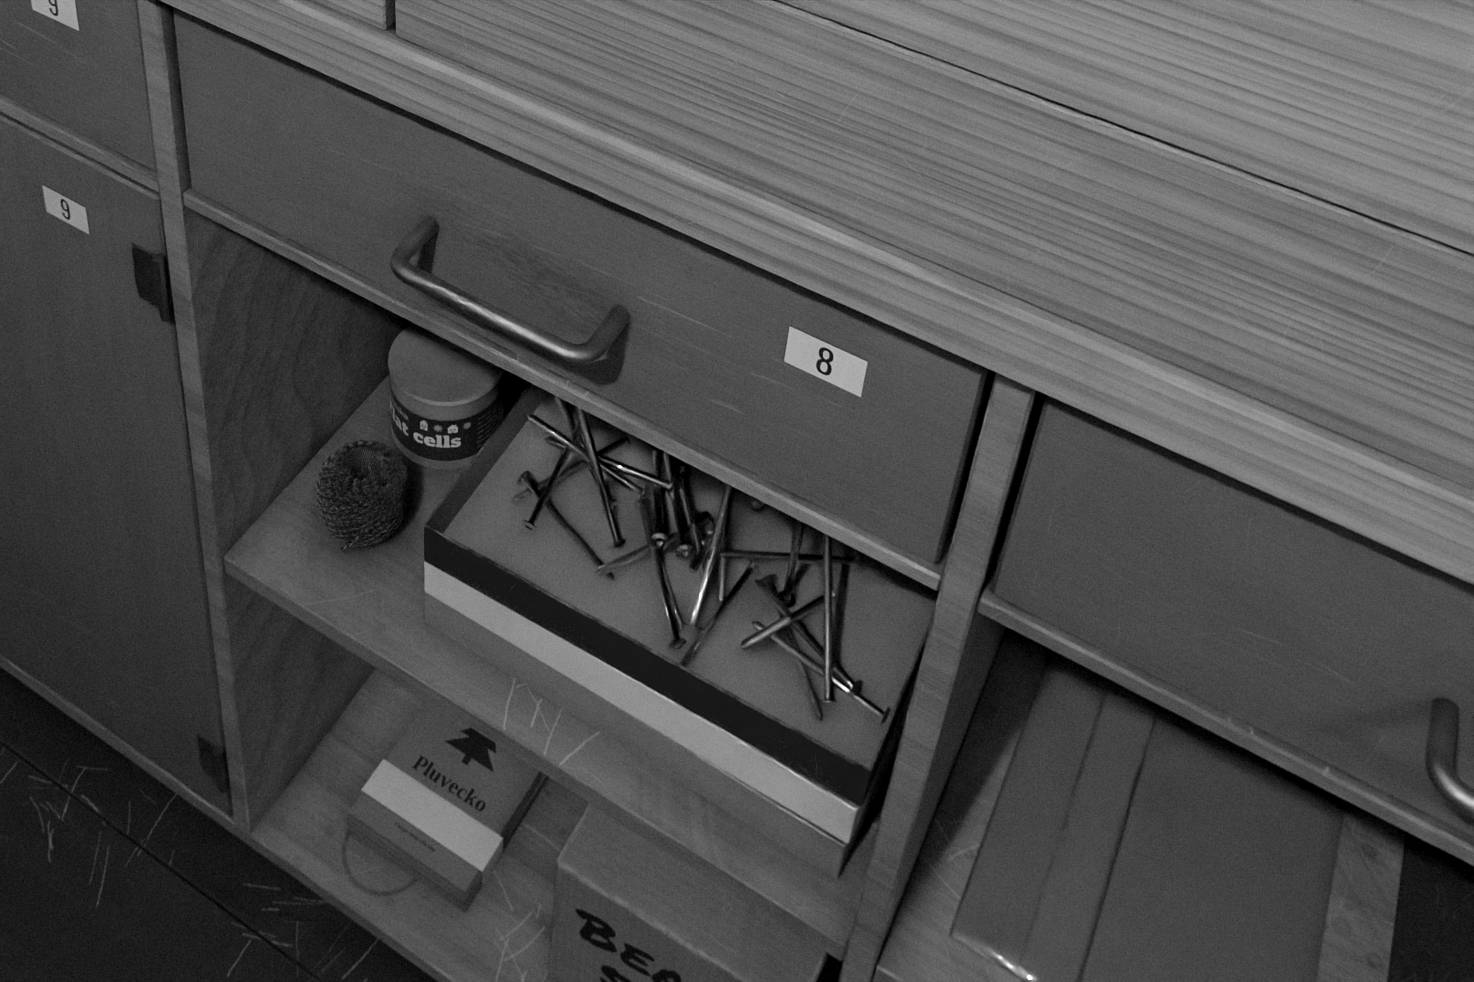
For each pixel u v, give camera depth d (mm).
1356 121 533
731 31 658
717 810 1000
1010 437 694
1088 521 698
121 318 1062
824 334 733
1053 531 711
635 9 681
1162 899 967
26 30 977
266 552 1142
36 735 1486
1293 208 559
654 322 791
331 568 1133
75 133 1001
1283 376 591
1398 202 538
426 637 1091
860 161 652
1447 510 571
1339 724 673
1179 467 659
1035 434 694
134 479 1153
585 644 1004
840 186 664
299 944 1344
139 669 1295
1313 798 1026
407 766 1351
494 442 1109
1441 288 543
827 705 981
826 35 634
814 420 761
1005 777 1027
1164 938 948
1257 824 1009
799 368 751
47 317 1116
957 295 647
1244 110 553
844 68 636
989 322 644
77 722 1498
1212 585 677
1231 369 602
